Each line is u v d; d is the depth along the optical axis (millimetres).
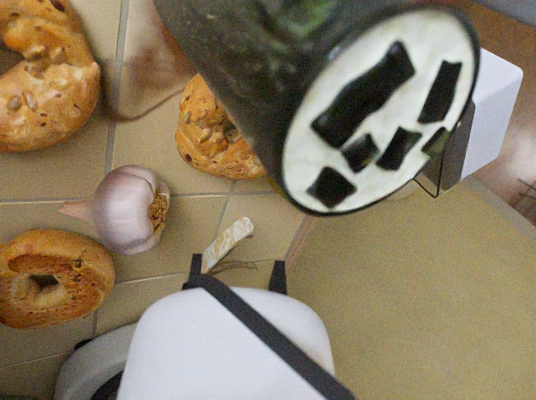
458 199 1785
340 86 97
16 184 234
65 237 258
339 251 1162
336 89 97
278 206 372
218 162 264
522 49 1917
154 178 246
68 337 360
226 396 106
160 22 209
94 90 196
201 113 230
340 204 134
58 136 200
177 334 121
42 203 252
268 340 117
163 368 114
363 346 910
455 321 1099
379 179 135
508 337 1127
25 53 171
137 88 228
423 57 104
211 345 117
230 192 329
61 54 176
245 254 402
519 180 3086
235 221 357
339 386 106
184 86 242
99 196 229
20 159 225
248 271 427
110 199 227
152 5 202
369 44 93
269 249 416
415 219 1486
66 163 240
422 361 938
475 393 918
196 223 334
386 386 844
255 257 414
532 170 3107
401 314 1042
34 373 374
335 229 1244
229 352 116
